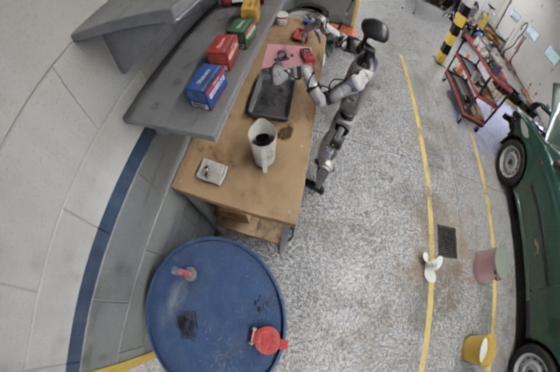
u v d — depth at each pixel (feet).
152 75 1.922
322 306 4.600
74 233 1.252
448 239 5.183
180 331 2.023
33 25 0.536
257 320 2.133
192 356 1.901
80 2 0.831
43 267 0.887
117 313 1.819
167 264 2.372
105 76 1.356
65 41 0.843
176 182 2.826
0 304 0.435
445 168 6.312
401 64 8.959
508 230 5.072
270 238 4.312
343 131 3.908
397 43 9.950
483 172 6.264
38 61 0.670
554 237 2.578
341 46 3.449
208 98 1.547
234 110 3.407
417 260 4.981
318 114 7.192
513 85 10.540
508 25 11.637
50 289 0.923
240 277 2.346
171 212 2.965
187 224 3.561
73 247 1.236
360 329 4.302
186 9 0.833
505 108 8.560
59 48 0.812
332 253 5.172
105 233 1.660
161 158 2.506
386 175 6.166
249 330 2.079
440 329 4.025
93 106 1.309
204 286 2.282
